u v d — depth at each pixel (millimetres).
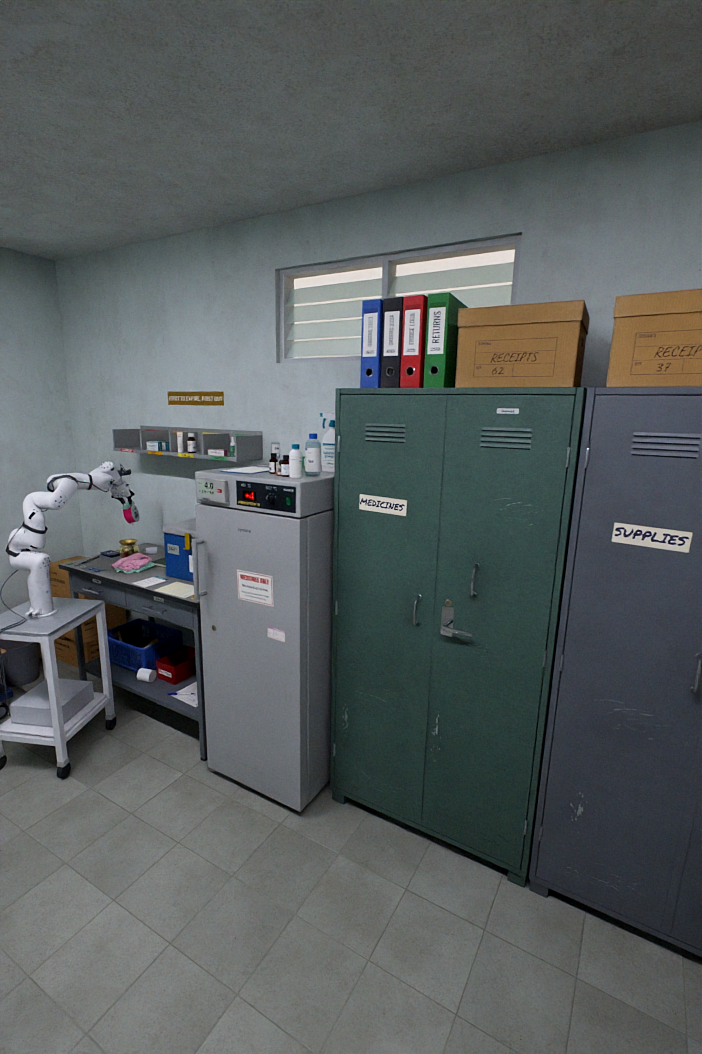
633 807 1672
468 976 1638
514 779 1869
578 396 1533
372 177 2082
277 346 2629
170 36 1315
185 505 3178
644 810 1656
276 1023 1500
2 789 2389
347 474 1991
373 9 1213
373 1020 1512
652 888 1689
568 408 1552
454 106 1589
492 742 1887
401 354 1861
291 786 2228
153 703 3108
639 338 1478
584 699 1688
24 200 2391
